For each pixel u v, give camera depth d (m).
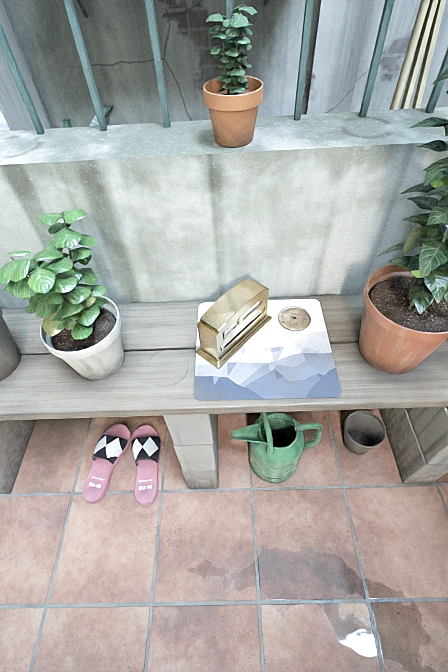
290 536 1.082
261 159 0.631
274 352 0.776
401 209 0.711
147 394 0.727
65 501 1.175
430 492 1.142
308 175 0.655
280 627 0.950
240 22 0.500
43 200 0.687
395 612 0.958
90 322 0.627
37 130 0.702
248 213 0.714
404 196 0.690
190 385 0.736
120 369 0.769
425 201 0.565
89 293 0.596
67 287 0.534
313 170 0.648
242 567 1.038
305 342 0.789
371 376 0.729
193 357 0.780
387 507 1.120
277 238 0.762
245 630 0.949
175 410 0.709
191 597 0.999
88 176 0.652
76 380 0.756
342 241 0.770
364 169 0.647
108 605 0.998
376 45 0.606
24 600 1.012
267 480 1.169
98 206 0.699
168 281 0.855
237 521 1.115
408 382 0.716
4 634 0.968
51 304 0.578
